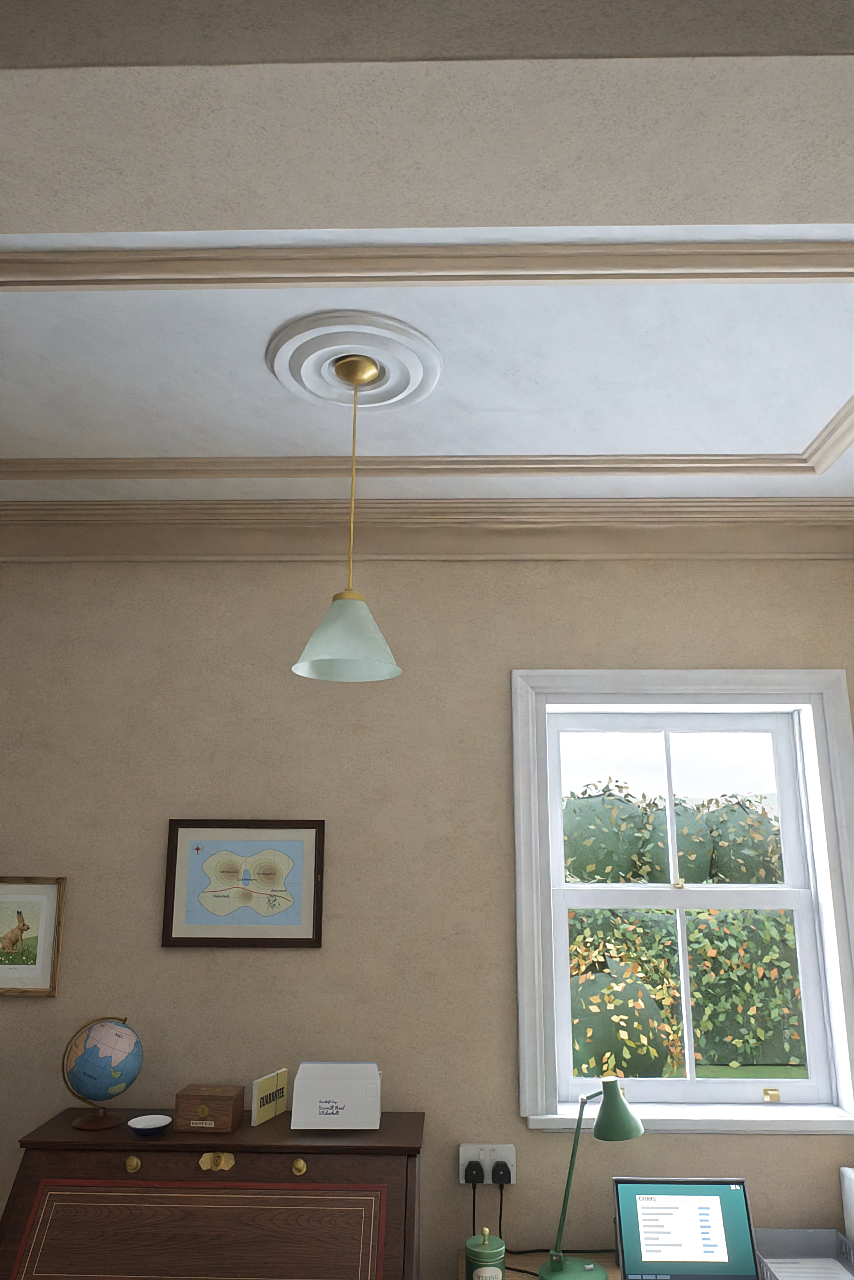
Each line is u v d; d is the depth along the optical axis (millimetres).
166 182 916
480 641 2653
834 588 2671
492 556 2708
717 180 910
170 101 817
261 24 786
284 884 2470
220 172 903
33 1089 2360
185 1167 2020
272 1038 2380
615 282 1534
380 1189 1978
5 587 2733
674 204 945
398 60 775
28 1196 1977
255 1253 1884
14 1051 2386
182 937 2442
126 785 2565
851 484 2404
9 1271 1867
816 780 2544
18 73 788
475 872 2480
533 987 2380
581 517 2572
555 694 2606
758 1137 2291
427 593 2696
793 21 773
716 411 2013
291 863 2481
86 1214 1946
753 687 2583
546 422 2069
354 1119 2124
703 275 1521
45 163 891
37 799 2561
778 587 2676
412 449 2210
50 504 2556
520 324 1687
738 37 770
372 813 2529
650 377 1871
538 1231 2247
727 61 773
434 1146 2303
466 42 775
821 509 2540
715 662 2620
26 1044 2390
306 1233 1912
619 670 2595
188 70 785
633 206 948
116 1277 1854
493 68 782
